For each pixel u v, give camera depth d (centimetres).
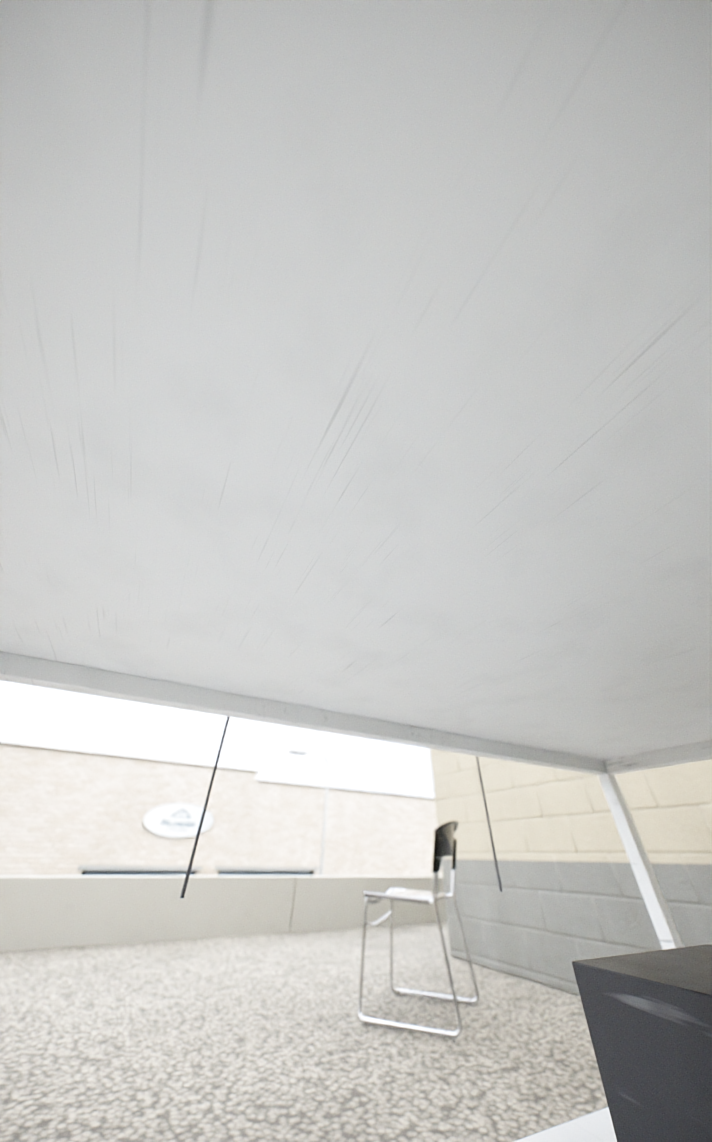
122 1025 156.5
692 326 23.7
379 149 18.0
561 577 44.8
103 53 15.9
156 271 21.9
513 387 26.9
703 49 15.6
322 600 49.7
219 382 27.0
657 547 40.2
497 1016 173.7
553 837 242.7
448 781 340.4
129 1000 183.1
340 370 26.2
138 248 21.1
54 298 23.0
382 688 75.1
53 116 17.3
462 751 100.9
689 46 15.6
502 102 16.8
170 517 37.9
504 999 195.2
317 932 356.7
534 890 242.2
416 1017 170.7
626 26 15.2
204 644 60.8
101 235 20.7
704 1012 41.0
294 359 25.6
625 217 19.7
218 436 30.5
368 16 15.1
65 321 24.0
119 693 68.9
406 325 23.9
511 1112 107.7
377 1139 96.3
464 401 27.8
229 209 19.7
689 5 14.8
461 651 61.2
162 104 17.0
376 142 17.8
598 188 18.9
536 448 30.8
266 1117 103.5
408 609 51.1
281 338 24.6
